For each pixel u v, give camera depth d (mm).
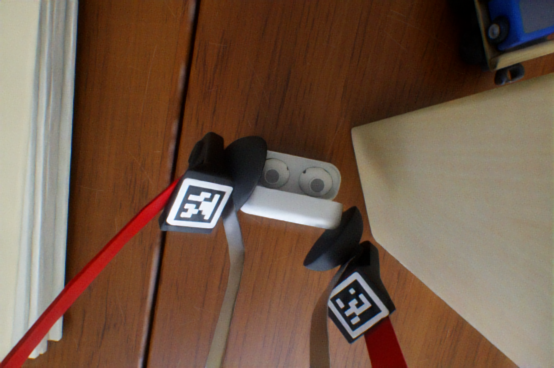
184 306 191
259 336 194
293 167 139
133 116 173
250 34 165
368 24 164
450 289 99
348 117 172
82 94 171
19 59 141
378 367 89
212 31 165
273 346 195
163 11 164
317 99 171
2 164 149
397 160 115
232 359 197
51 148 158
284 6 163
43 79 147
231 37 165
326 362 68
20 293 161
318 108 171
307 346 195
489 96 61
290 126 173
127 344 196
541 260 58
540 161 53
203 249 185
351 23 164
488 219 71
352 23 164
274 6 163
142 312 192
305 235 183
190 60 174
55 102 156
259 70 168
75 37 161
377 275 106
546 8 125
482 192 71
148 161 177
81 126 174
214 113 172
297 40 166
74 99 171
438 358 196
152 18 164
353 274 103
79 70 169
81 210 182
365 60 167
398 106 171
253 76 169
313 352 75
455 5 155
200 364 198
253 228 183
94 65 168
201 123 173
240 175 106
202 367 198
